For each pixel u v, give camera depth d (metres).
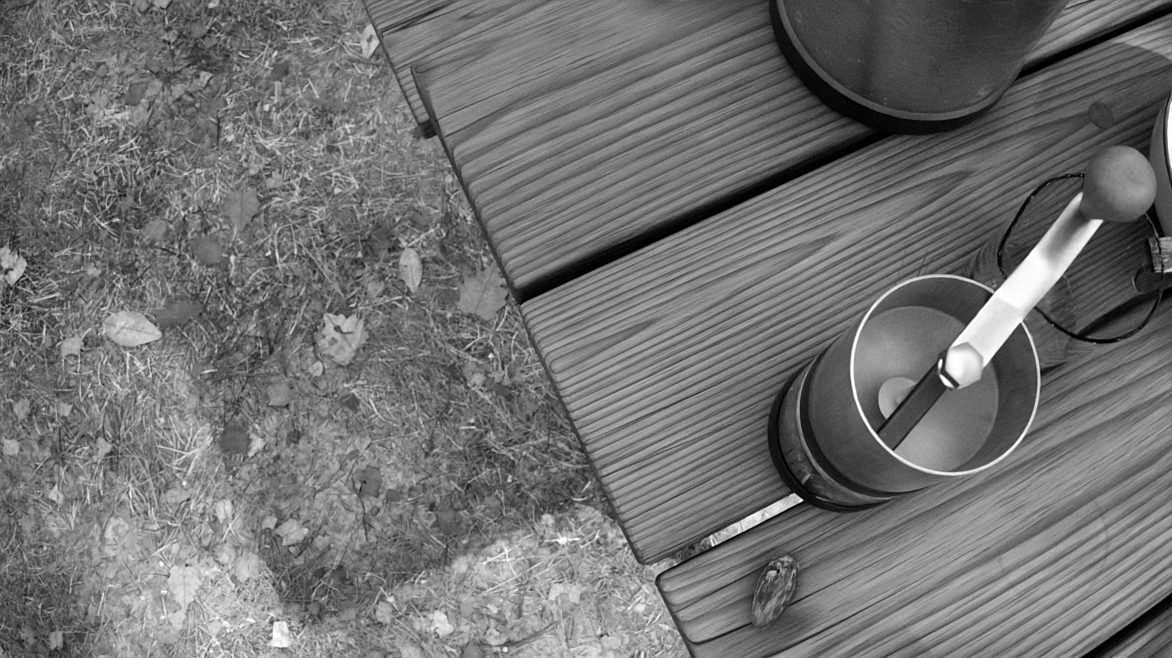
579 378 0.496
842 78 0.502
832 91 0.513
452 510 1.214
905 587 0.474
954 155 0.526
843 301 0.506
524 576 1.199
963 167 0.524
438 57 0.536
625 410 0.493
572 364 0.498
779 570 0.463
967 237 0.515
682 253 0.511
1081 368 0.499
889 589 0.473
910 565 0.476
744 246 0.512
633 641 1.184
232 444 1.231
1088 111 0.534
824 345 0.501
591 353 0.499
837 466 0.399
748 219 0.516
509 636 1.182
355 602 1.190
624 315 0.504
